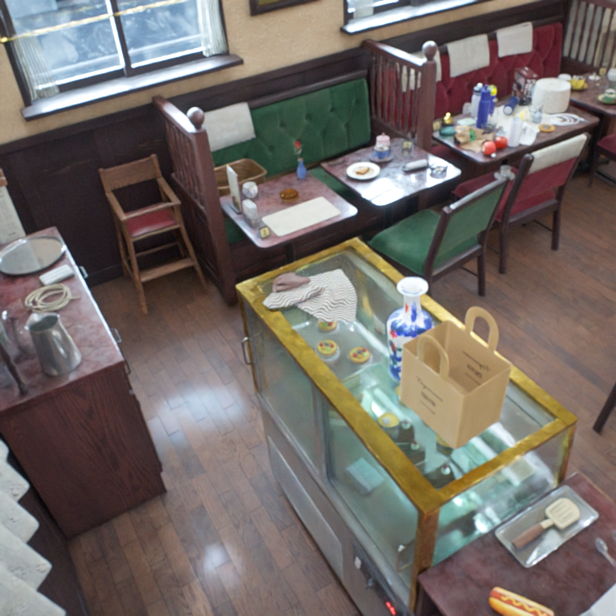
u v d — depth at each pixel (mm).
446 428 1482
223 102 3768
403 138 4023
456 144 3800
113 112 3471
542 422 1562
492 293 3689
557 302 3589
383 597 1890
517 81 4501
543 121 3957
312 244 4021
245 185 3487
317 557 2509
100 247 3881
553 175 3540
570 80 4299
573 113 4024
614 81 4390
